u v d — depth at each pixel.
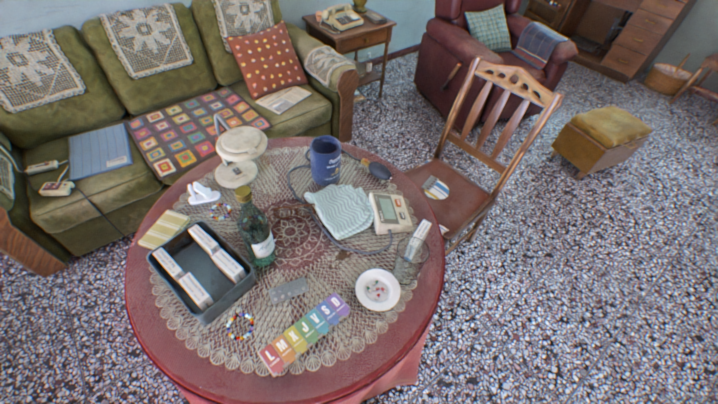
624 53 2.968
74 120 1.609
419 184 1.464
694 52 2.915
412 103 2.740
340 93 1.923
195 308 0.766
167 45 1.674
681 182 2.202
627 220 1.964
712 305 1.607
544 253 1.789
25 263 1.418
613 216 1.982
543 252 1.794
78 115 1.607
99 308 1.510
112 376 1.324
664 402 1.317
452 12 2.270
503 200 2.043
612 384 1.360
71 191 1.418
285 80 1.951
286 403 0.657
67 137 1.642
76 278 1.605
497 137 2.470
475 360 1.412
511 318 1.541
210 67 1.893
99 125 1.699
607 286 1.665
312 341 0.700
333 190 1.025
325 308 0.750
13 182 1.358
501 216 1.956
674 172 2.268
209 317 0.725
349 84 1.920
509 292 1.629
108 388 1.295
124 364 1.356
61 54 1.449
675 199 2.093
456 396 1.317
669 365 1.414
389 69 3.121
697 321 1.551
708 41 2.802
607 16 3.273
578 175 2.166
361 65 2.768
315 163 0.982
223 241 0.820
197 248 0.875
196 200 0.979
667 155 2.392
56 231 1.416
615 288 1.659
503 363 1.406
